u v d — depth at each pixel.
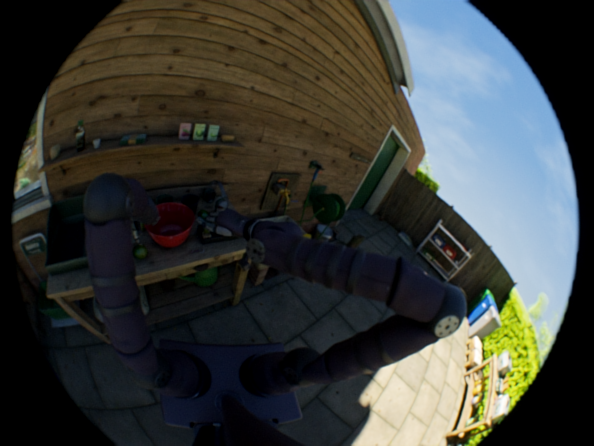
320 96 1.254
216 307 1.432
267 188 1.638
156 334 0.956
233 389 0.349
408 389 1.143
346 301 2.075
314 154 1.753
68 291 0.251
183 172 1.022
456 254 3.525
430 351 1.669
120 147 0.494
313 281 0.277
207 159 1.084
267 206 1.800
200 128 0.812
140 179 0.814
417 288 0.196
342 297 2.109
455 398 0.852
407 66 1.172
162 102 0.619
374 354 0.227
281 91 1.039
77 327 0.425
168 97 0.624
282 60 0.843
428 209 4.063
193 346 0.409
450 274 3.677
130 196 0.184
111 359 0.517
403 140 2.964
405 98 2.013
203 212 0.991
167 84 0.560
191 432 0.426
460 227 3.385
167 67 0.481
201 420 0.219
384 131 2.292
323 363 0.287
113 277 0.149
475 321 2.240
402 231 4.618
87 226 0.121
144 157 0.754
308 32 0.723
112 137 0.510
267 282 1.901
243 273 1.223
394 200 4.800
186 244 0.847
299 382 0.299
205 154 1.051
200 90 0.718
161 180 0.933
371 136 2.175
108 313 0.132
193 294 1.216
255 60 0.758
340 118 1.588
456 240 3.424
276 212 1.915
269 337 1.398
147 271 0.618
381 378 1.272
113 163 0.607
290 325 1.576
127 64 0.291
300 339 1.483
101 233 0.136
